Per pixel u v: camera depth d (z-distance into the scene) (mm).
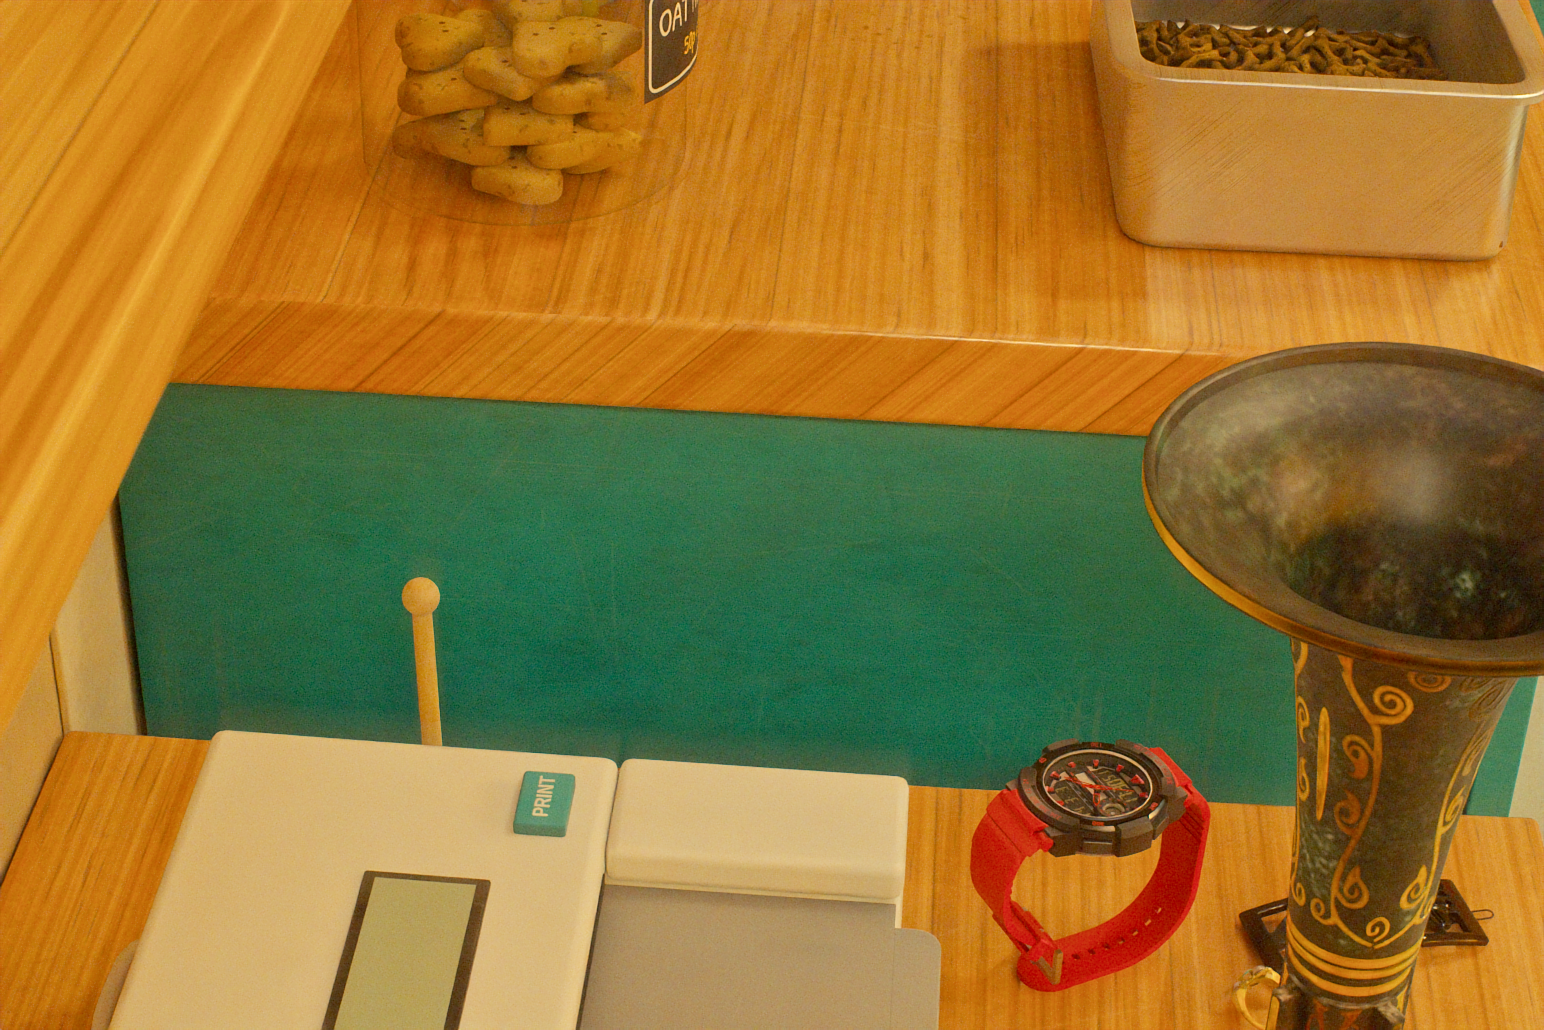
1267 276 1070
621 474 1082
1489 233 1074
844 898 872
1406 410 735
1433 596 734
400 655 1134
